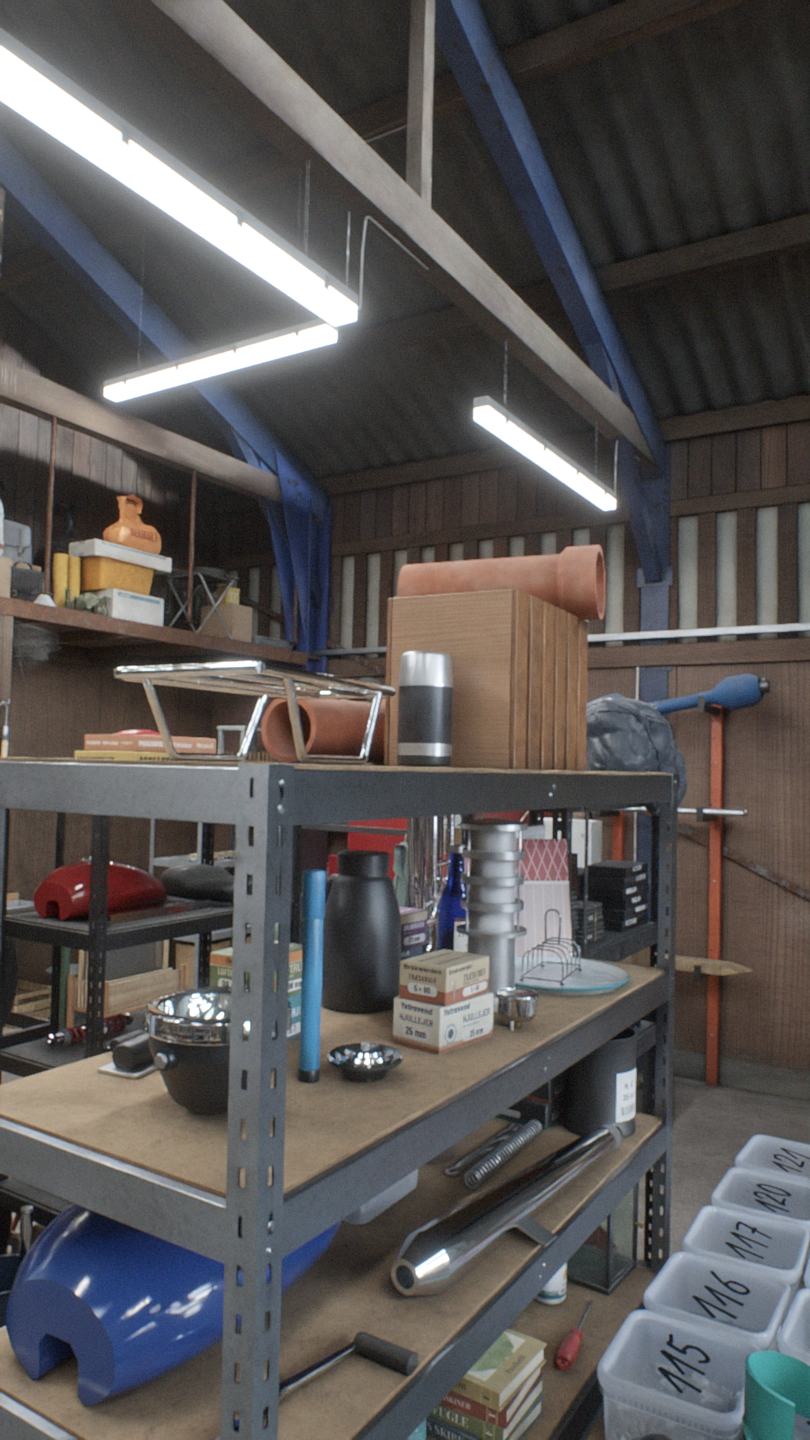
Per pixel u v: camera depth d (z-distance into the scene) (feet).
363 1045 3.681
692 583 19.083
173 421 23.254
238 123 15.218
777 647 17.929
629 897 8.242
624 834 19.401
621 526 19.927
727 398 18.535
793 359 17.267
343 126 9.767
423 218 11.152
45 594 16.636
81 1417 3.005
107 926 8.914
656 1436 3.816
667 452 19.290
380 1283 3.864
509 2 12.730
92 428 17.567
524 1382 4.310
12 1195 9.003
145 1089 3.472
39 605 16.407
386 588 22.828
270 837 2.579
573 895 7.267
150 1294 3.085
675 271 15.480
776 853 17.856
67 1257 3.204
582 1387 4.676
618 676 19.654
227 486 21.007
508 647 4.135
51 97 6.734
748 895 18.090
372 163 10.229
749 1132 15.758
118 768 2.895
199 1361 3.317
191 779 2.731
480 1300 3.754
